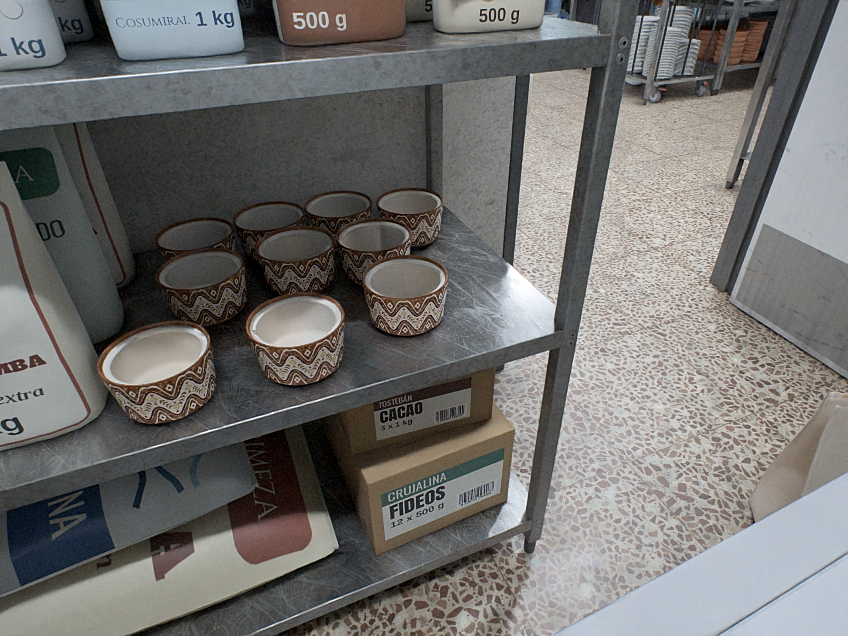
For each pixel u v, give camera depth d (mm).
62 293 571
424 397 861
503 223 1266
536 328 757
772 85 4338
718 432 1334
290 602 886
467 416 920
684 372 1518
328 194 995
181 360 686
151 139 891
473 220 1228
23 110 390
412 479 877
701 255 2067
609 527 1124
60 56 441
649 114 3687
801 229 1505
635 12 535
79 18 526
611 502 1173
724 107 3811
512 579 1036
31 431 580
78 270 684
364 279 744
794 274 1552
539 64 527
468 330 755
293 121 963
